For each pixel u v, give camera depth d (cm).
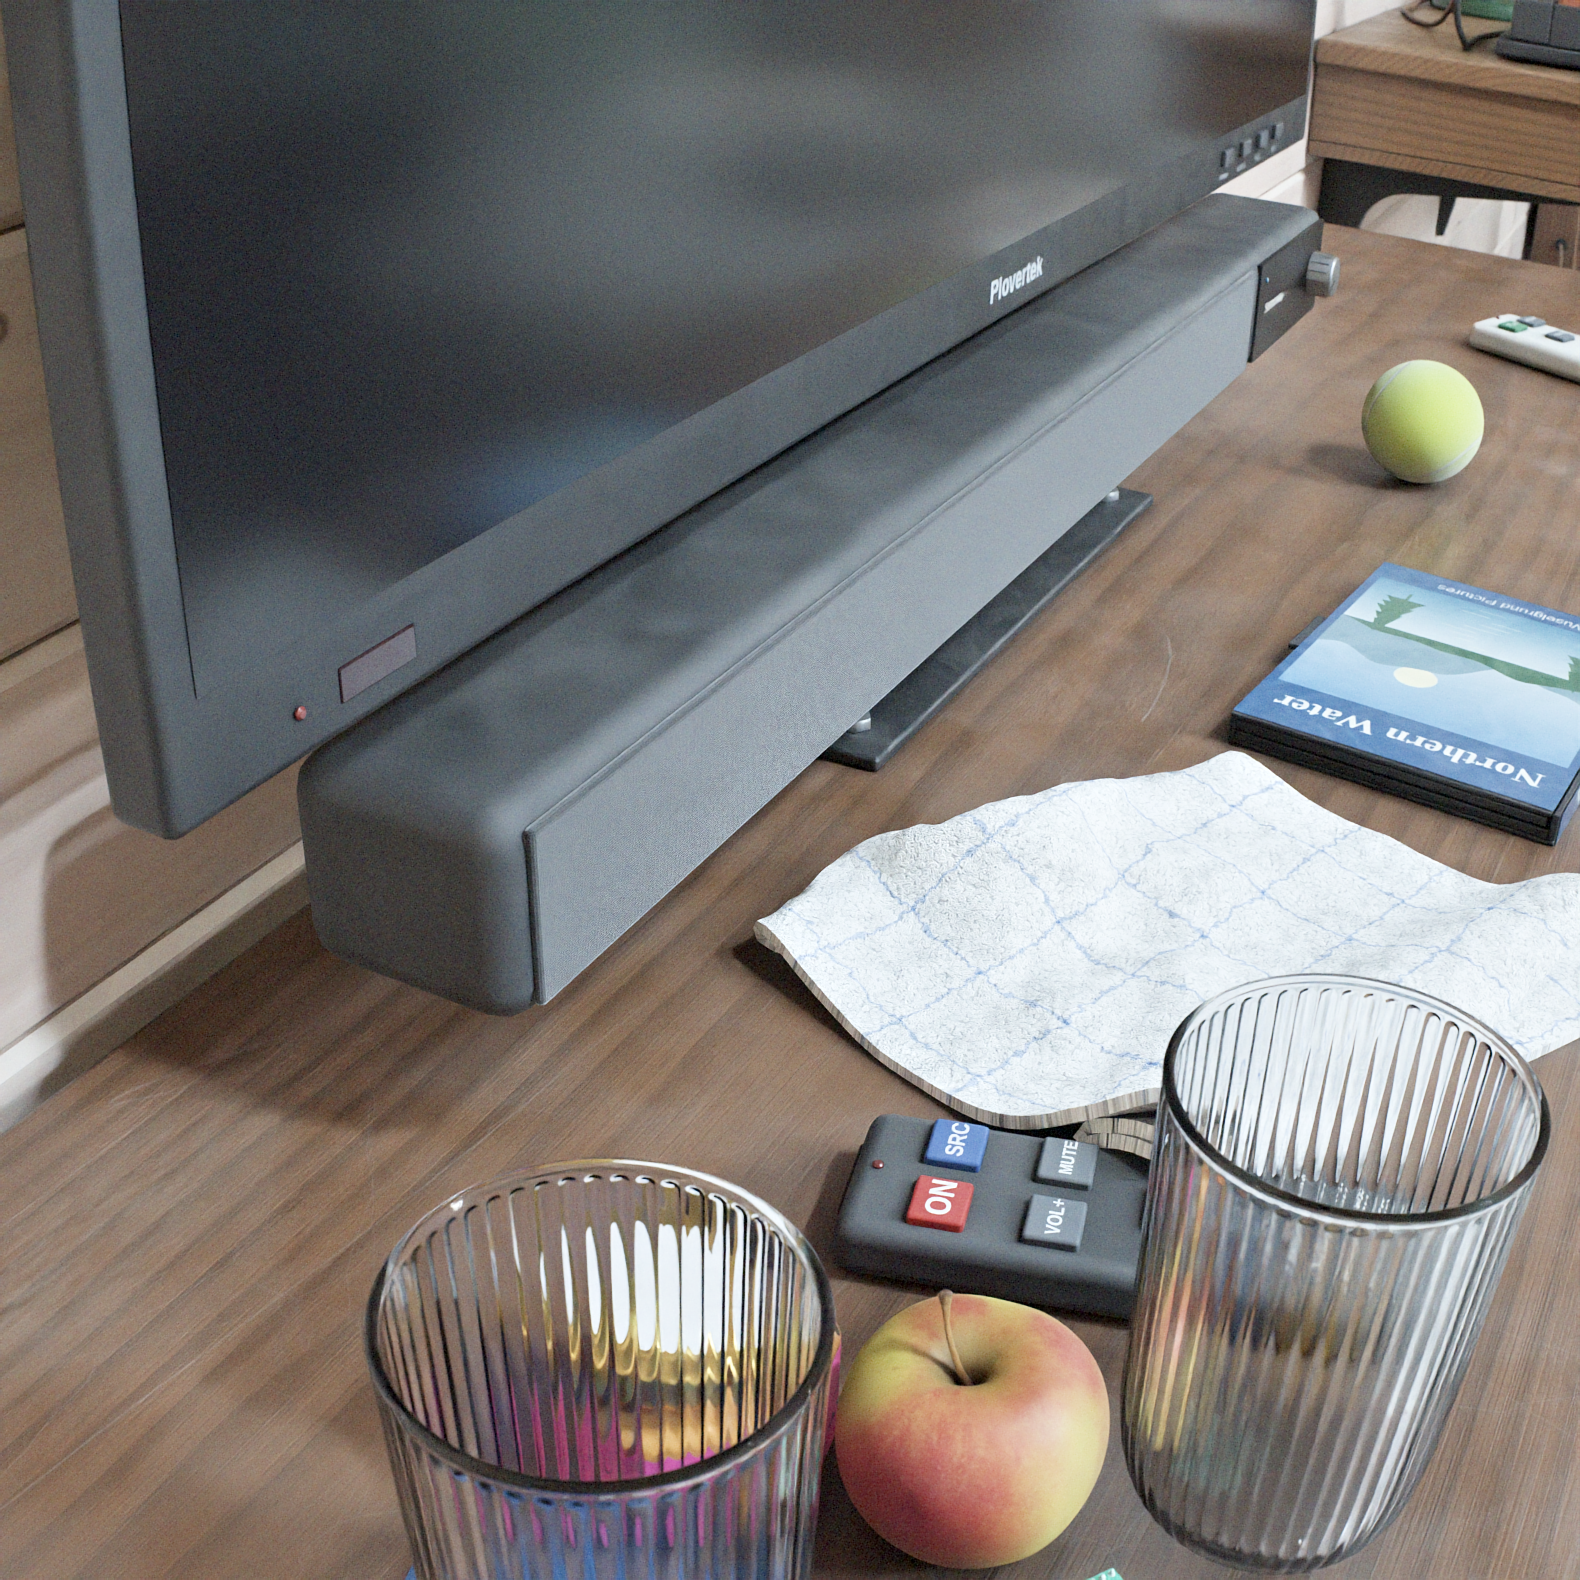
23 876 55.8
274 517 42.6
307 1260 50.5
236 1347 47.7
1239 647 83.4
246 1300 49.1
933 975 61.2
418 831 49.7
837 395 66.5
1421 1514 43.4
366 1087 56.9
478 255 46.5
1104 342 83.9
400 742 51.7
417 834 49.7
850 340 66.2
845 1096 57.0
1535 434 109.7
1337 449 105.7
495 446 49.4
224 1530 42.6
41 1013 57.9
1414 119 162.8
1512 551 93.9
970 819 63.7
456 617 50.0
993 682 80.0
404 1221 52.0
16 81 34.5
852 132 62.1
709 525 64.8
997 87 71.6
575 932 52.3
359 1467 44.5
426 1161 54.1
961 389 77.6
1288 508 97.7
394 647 47.9
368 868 51.2
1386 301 133.4
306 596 44.3
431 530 48.0
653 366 55.2
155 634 40.2
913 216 68.0
